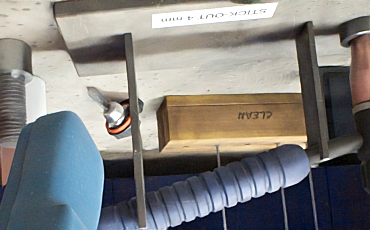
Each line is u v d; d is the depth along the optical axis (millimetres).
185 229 1050
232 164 301
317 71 299
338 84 403
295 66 401
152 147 638
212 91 445
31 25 304
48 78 388
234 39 321
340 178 1095
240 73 407
